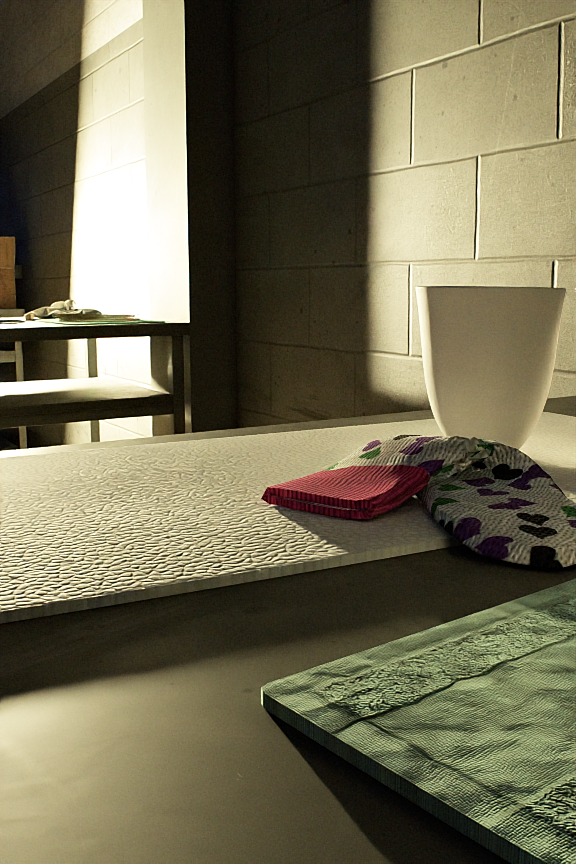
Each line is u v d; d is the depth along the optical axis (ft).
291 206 7.382
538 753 0.573
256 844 0.502
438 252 5.852
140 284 10.407
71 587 0.905
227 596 0.915
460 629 0.787
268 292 7.833
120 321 7.912
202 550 1.033
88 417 7.669
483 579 0.963
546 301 1.451
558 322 1.500
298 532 1.107
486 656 0.728
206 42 7.863
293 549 1.036
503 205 5.307
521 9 5.032
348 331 6.826
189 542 1.065
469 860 0.485
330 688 0.672
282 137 7.410
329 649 0.779
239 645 0.789
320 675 0.695
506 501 1.155
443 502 1.156
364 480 1.258
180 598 0.909
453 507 1.126
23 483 1.388
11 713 0.660
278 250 7.624
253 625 0.836
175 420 8.085
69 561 0.991
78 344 12.626
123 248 10.788
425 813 0.531
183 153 7.964
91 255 11.830
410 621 0.843
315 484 1.263
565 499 1.161
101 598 0.882
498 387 1.469
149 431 10.547
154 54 8.342
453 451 1.262
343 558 1.011
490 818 0.502
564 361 5.007
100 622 0.843
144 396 7.934
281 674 0.729
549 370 1.507
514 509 1.119
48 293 13.725
